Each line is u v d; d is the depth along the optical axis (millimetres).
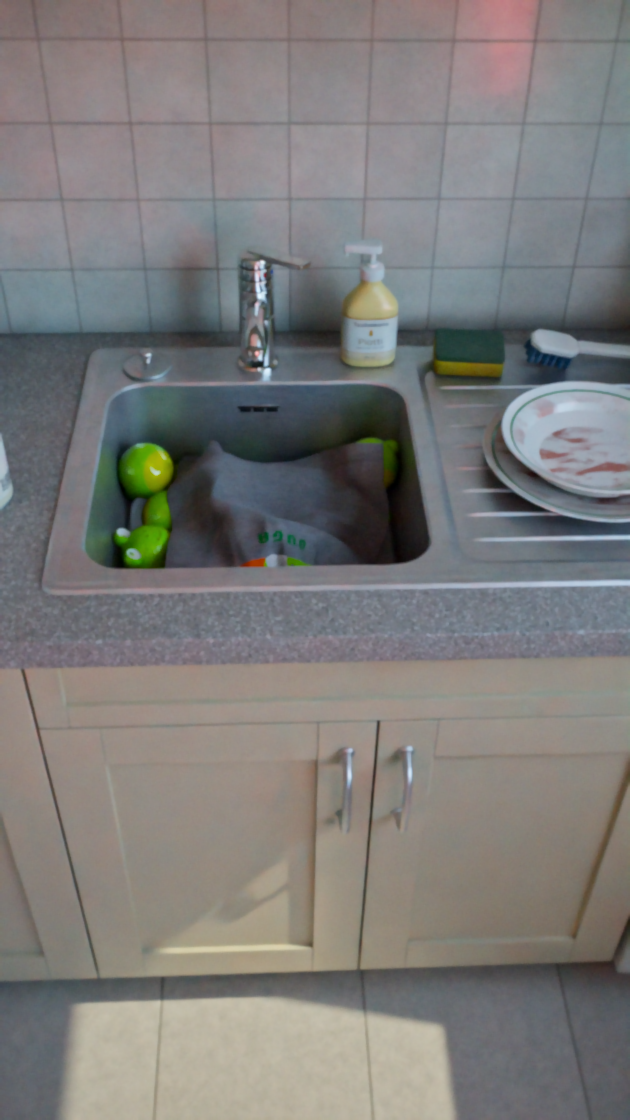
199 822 1424
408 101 1370
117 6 1282
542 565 1216
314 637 1133
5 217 1449
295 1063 1705
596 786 1409
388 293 1455
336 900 1553
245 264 1395
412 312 1571
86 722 1266
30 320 1553
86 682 1232
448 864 1517
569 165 1435
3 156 1394
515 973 1821
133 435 1510
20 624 1138
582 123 1398
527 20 1312
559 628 1147
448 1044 1731
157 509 1441
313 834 1454
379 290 1443
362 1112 1652
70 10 1282
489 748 1333
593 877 1557
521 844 1492
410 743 1319
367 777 1361
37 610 1154
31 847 1431
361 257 1510
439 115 1384
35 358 1520
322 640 1136
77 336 1565
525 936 1662
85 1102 1656
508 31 1319
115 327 1566
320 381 1485
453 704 1274
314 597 1176
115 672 1222
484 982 1808
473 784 1394
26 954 1628
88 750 1301
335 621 1149
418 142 1406
